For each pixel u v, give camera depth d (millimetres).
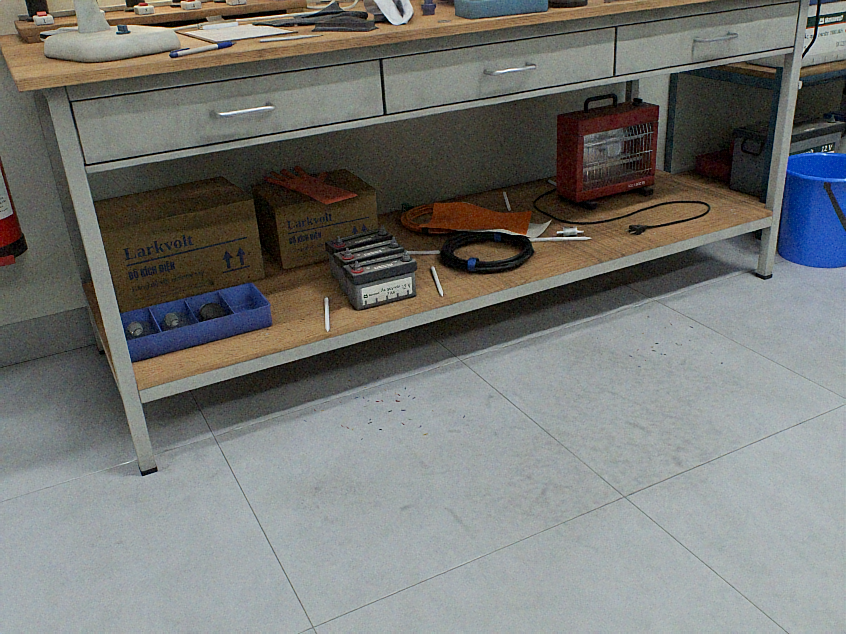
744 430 1662
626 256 2023
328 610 1294
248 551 1426
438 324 2164
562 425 1715
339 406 1831
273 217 1997
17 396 1951
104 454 1714
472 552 1392
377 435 1720
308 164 2266
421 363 1983
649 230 2135
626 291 2281
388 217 2341
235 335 1727
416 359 2002
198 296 1801
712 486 1511
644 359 1940
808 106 3089
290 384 1929
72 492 1604
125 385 1552
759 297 2201
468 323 2160
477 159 2509
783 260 2410
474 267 1929
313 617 1283
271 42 1459
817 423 1670
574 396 1812
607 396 1805
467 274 1946
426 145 2412
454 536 1430
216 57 1373
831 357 1900
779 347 1955
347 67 1526
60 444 1757
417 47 1573
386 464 1628
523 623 1248
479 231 2093
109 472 1656
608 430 1689
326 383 1924
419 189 2455
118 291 1822
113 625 1291
